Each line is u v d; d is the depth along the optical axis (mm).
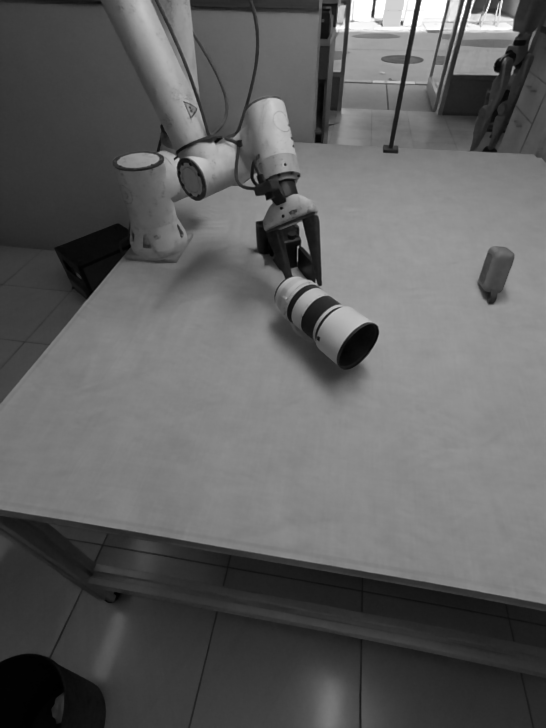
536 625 1065
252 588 1123
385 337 807
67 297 2071
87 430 650
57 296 2078
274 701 956
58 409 680
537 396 700
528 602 485
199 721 933
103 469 601
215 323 837
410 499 568
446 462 609
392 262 1002
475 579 496
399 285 933
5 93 1787
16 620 1074
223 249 1045
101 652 1023
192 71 834
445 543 525
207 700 958
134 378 729
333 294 908
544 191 1299
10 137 1929
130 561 1173
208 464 607
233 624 1063
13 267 2267
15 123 1876
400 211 1201
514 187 1323
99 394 703
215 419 666
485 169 1433
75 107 1778
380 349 783
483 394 703
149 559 1177
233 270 976
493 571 502
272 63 1540
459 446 629
